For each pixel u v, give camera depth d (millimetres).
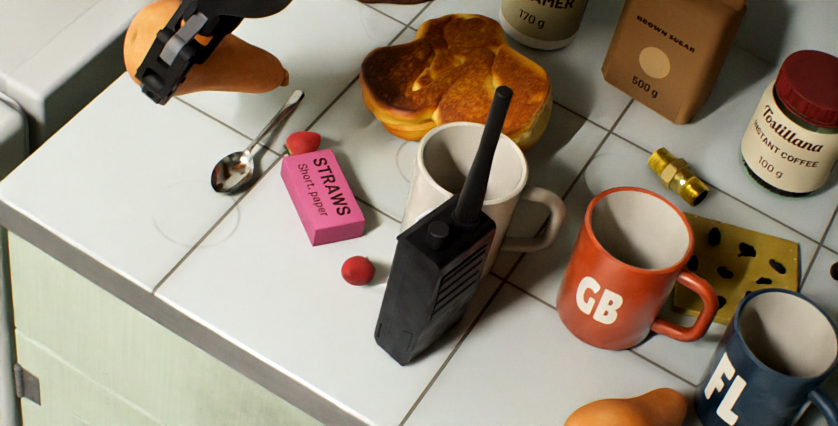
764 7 1246
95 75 1149
